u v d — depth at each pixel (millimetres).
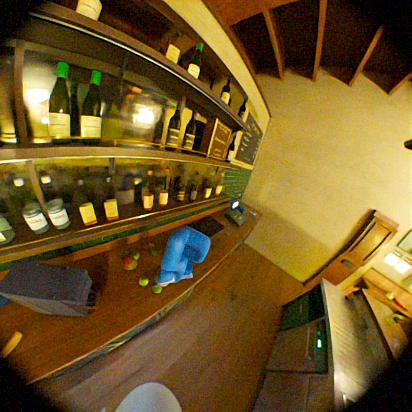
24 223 233
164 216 702
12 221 187
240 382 398
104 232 439
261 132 1671
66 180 361
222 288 1429
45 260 339
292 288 1486
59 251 416
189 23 283
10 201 172
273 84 1396
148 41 268
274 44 682
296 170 1565
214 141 784
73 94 227
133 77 348
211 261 903
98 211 531
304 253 1580
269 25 467
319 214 1371
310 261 1492
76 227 380
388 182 537
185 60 433
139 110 468
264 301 1272
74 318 254
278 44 715
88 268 510
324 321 455
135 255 703
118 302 429
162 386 293
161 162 742
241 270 1794
